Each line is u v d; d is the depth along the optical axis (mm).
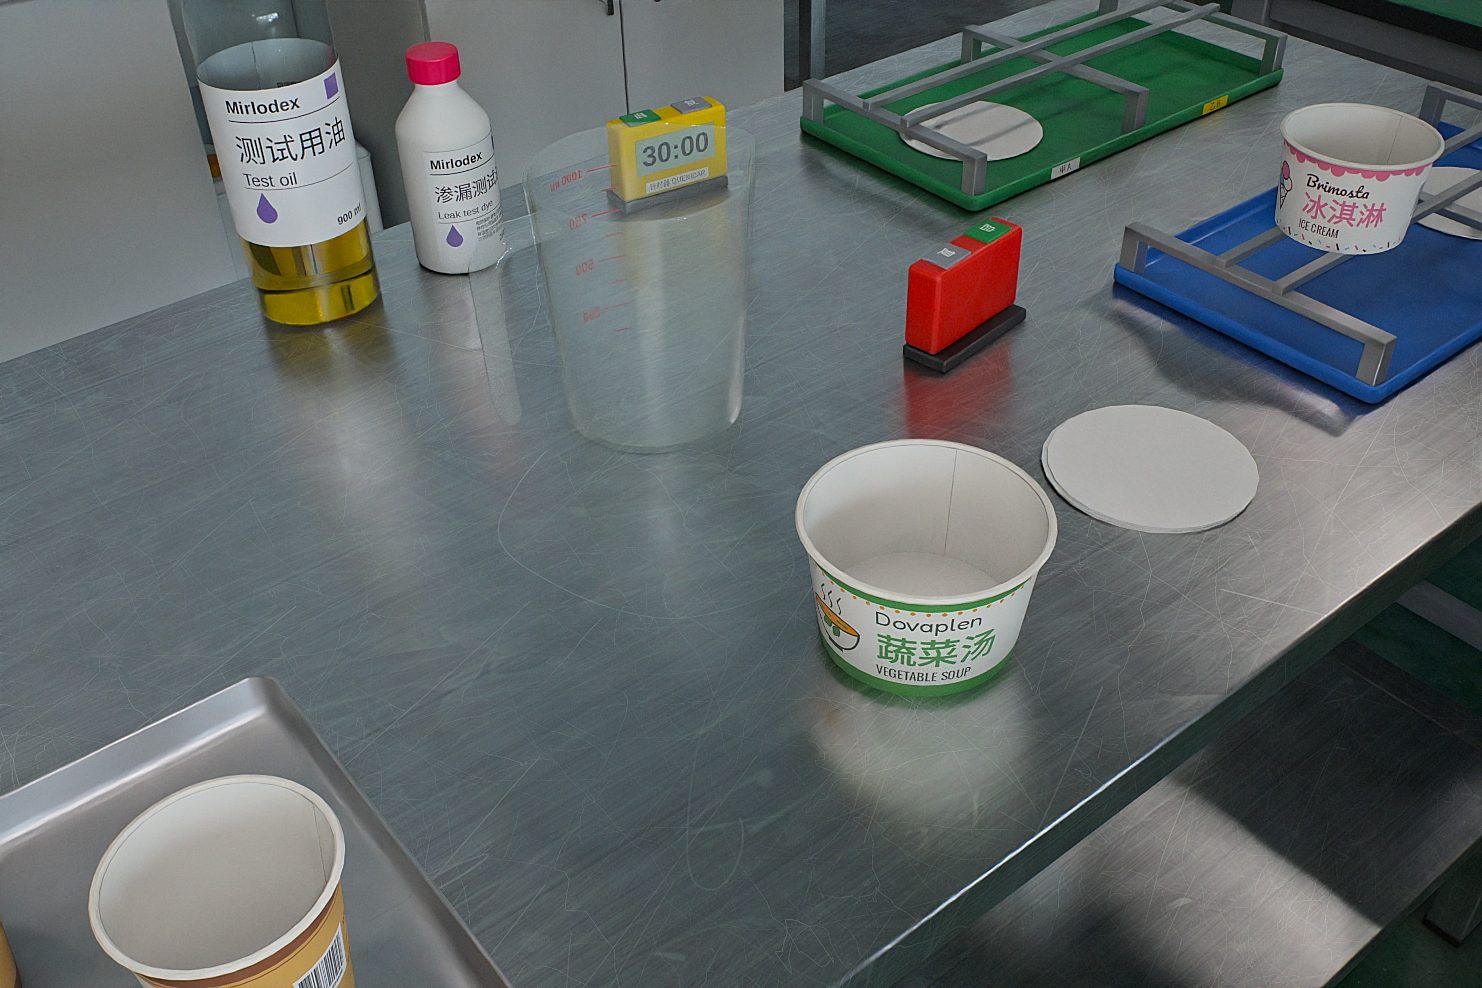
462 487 777
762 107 1164
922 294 833
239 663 674
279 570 726
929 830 588
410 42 2251
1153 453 779
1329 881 1221
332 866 494
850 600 621
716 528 744
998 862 575
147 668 673
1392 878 1222
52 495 780
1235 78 1181
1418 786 1300
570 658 671
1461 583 1882
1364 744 1341
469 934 524
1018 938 1186
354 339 899
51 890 571
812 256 968
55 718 649
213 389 858
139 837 480
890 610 610
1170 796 1299
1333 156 904
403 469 791
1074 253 962
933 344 846
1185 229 985
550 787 611
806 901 562
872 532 705
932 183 1029
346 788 594
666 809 600
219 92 818
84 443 818
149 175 2024
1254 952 1169
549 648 677
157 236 2074
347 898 565
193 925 509
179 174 2051
